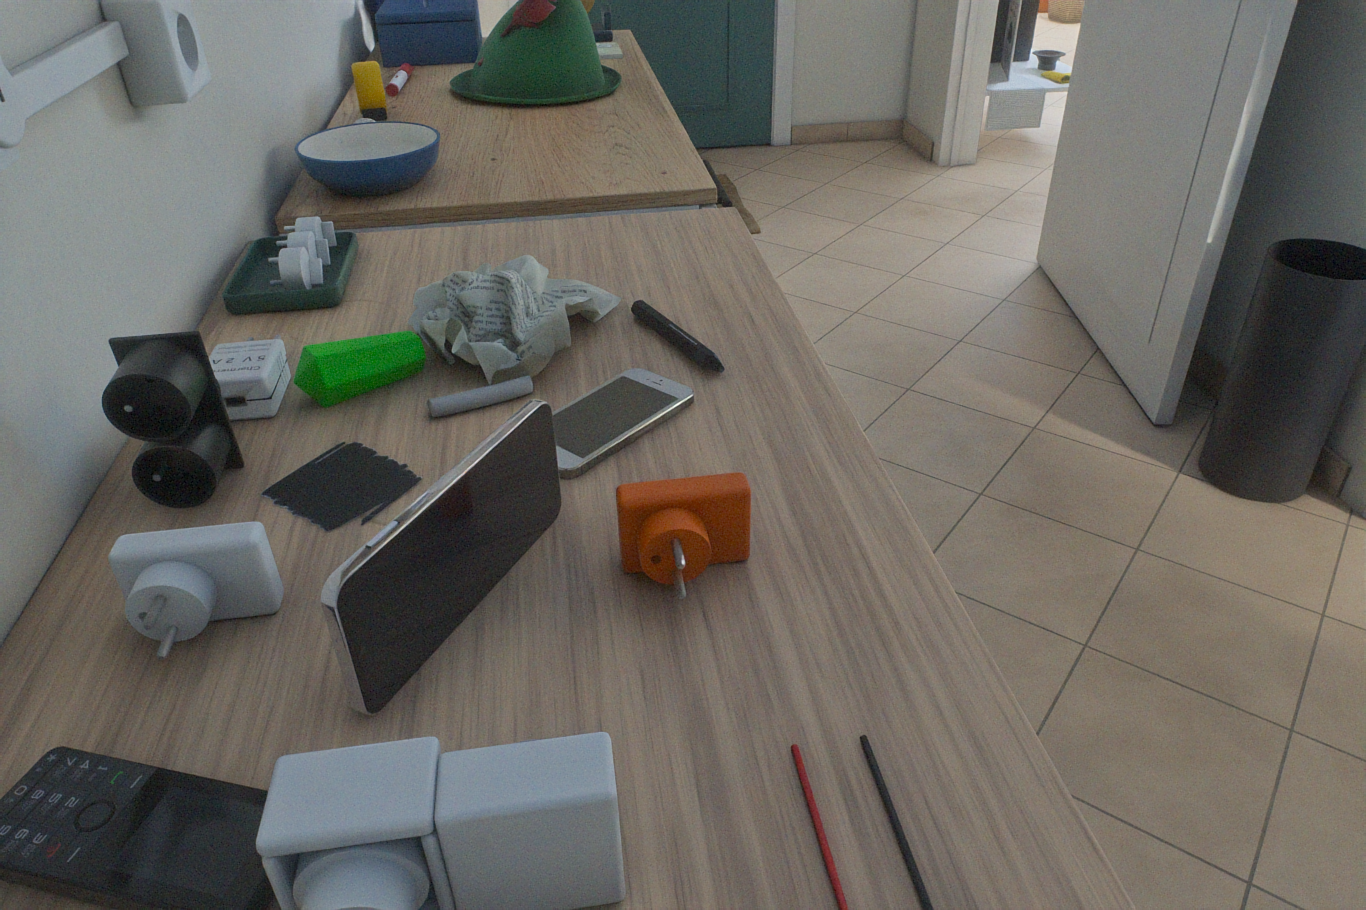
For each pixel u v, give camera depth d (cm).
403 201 100.6
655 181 104.6
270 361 65.0
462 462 46.0
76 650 46.9
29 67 53.6
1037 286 283.9
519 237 91.5
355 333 75.2
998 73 404.0
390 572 41.7
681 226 93.2
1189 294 202.0
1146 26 220.9
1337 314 172.2
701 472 58.6
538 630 47.5
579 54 133.4
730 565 51.4
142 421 54.4
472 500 46.4
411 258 87.7
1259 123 182.4
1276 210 205.6
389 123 109.4
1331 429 196.4
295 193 103.4
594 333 74.4
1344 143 186.4
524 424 49.3
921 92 389.6
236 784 38.6
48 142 56.8
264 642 47.2
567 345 68.1
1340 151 187.6
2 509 48.7
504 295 71.1
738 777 40.1
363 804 32.1
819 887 36.0
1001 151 394.4
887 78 399.5
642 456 60.2
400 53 153.6
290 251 79.1
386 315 77.8
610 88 135.8
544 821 32.3
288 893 32.5
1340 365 177.9
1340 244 183.3
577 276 83.6
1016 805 38.8
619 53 156.7
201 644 47.1
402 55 153.8
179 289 74.3
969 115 370.7
